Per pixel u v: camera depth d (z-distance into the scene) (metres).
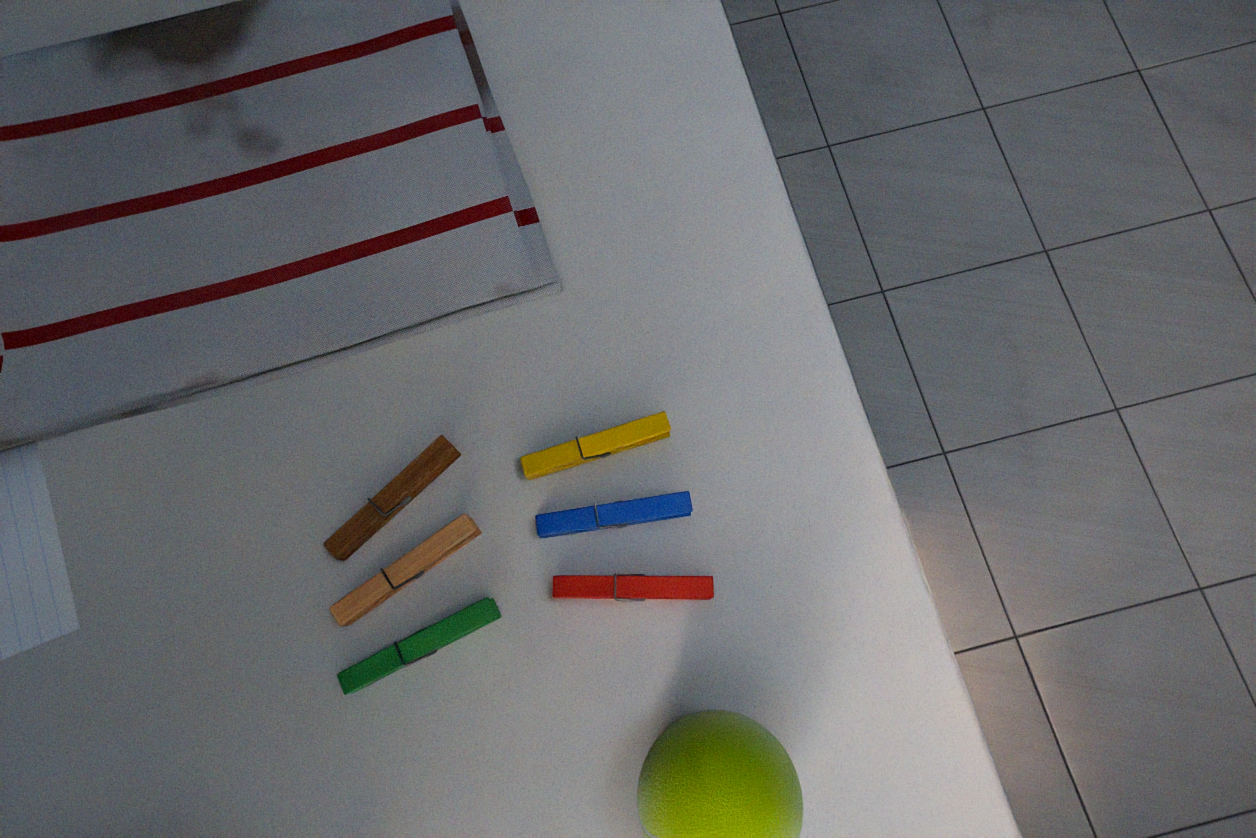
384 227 0.417
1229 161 1.463
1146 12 1.549
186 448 0.391
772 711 0.360
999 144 1.475
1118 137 1.477
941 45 1.530
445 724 0.358
